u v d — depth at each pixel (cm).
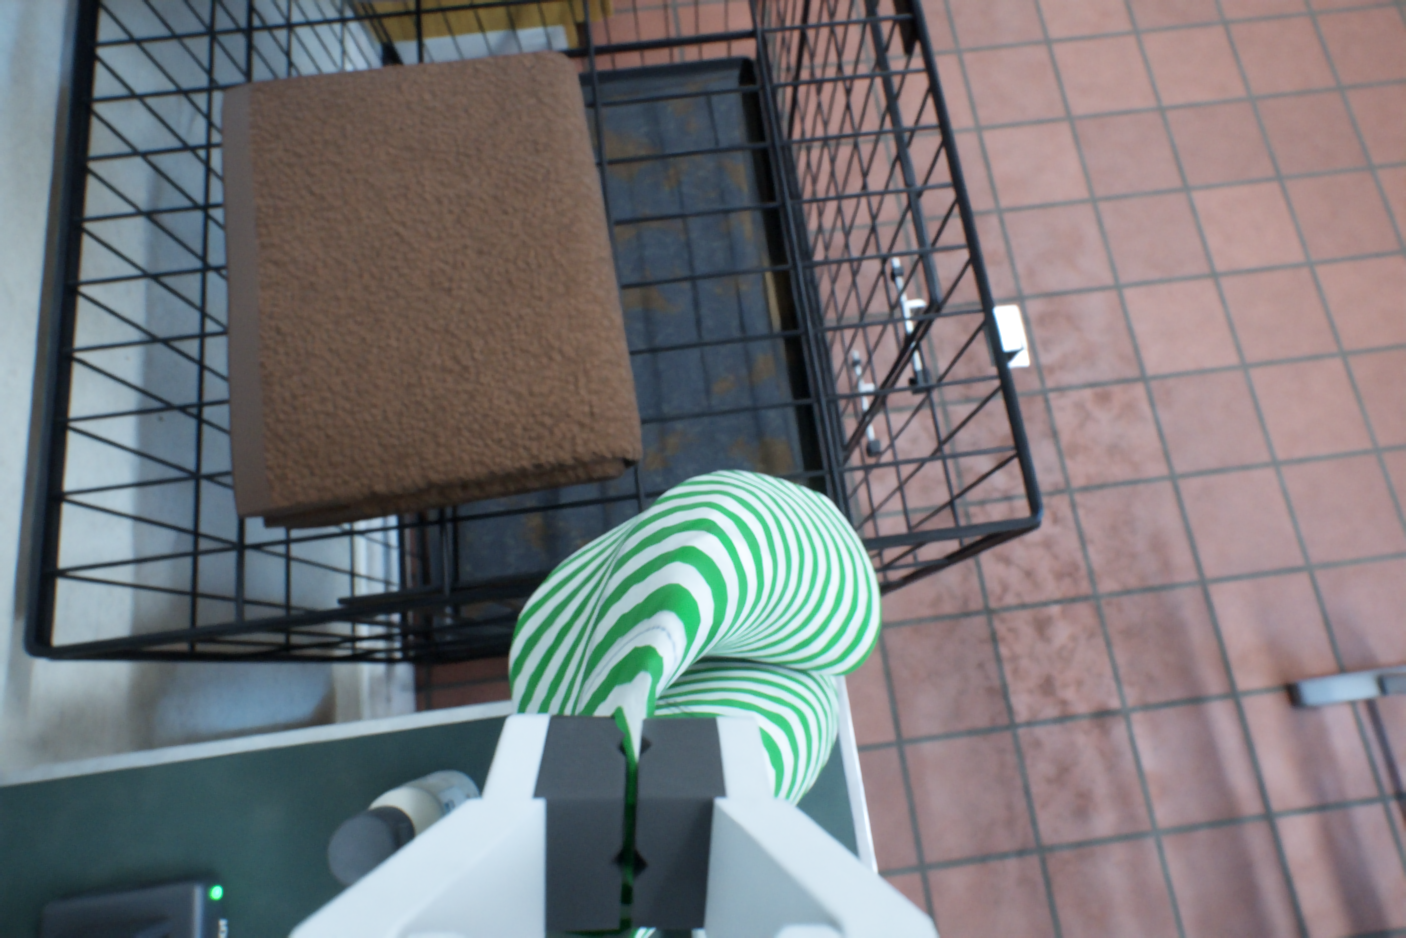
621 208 113.3
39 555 42.6
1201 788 100.1
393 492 39.5
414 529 107.6
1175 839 98.6
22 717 46.7
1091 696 102.8
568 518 102.3
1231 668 103.8
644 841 8.2
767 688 25.2
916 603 105.6
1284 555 107.6
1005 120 124.7
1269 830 98.9
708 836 8.2
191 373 67.2
